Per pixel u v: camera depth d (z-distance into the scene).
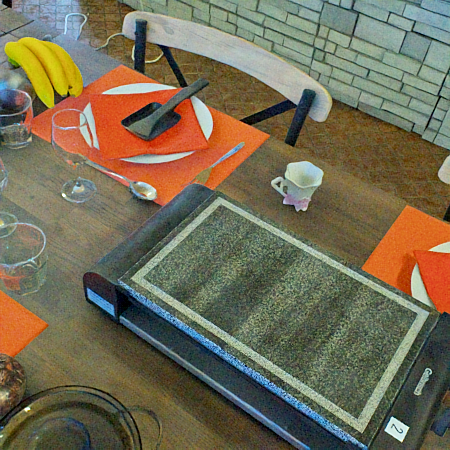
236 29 2.758
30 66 1.134
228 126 1.195
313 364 0.699
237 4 2.654
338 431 0.651
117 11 3.052
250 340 0.715
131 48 2.819
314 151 2.388
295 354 0.706
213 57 1.297
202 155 1.126
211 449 0.737
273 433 0.757
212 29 1.279
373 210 1.057
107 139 1.101
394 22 2.290
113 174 1.052
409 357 0.717
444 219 1.089
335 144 2.429
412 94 2.424
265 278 0.783
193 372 0.787
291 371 0.690
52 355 0.809
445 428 0.717
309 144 2.416
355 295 0.775
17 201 1.005
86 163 1.082
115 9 3.065
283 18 2.566
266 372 0.687
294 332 0.728
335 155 2.379
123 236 0.968
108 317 0.858
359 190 1.091
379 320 0.751
